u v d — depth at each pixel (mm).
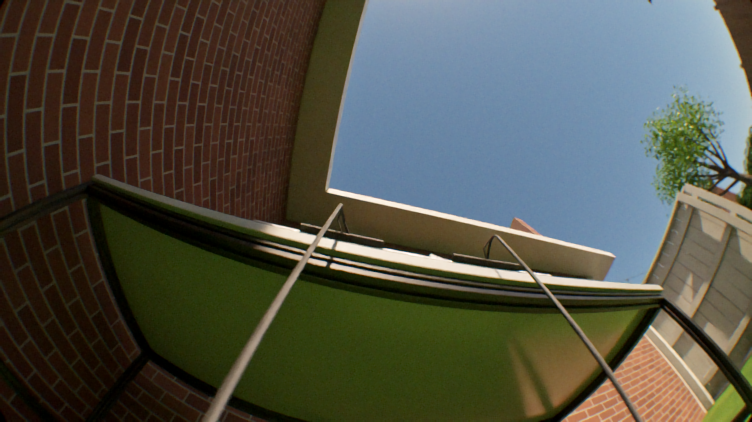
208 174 1064
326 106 2089
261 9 975
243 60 1046
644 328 365
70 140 264
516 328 380
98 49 249
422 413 495
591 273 2520
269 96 1484
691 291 843
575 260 2462
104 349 382
